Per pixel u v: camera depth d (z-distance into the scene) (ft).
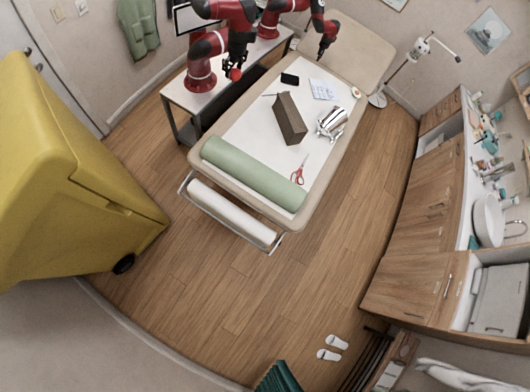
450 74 5.580
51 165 1.168
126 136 5.463
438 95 6.631
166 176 5.414
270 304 5.044
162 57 5.428
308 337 4.947
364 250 5.944
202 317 4.629
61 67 2.650
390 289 4.466
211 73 3.697
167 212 5.173
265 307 4.999
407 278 4.167
